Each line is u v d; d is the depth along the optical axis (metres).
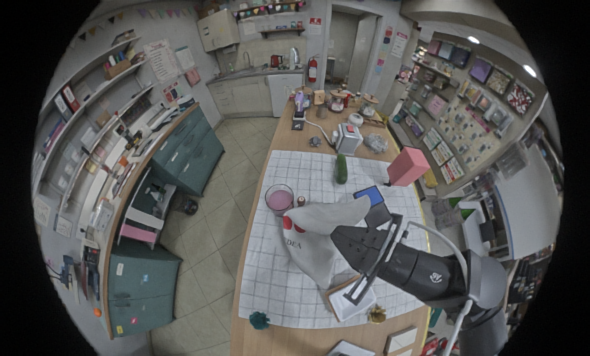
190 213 1.239
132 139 0.530
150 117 0.800
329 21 1.004
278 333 0.192
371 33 1.108
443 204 1.016
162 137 0.700
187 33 0.706
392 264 0.101
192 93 1.347
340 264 0.300
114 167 0.473
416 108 1.362
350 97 0.689
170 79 0.887
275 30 1.126
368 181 0.445
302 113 0.637
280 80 1.578
